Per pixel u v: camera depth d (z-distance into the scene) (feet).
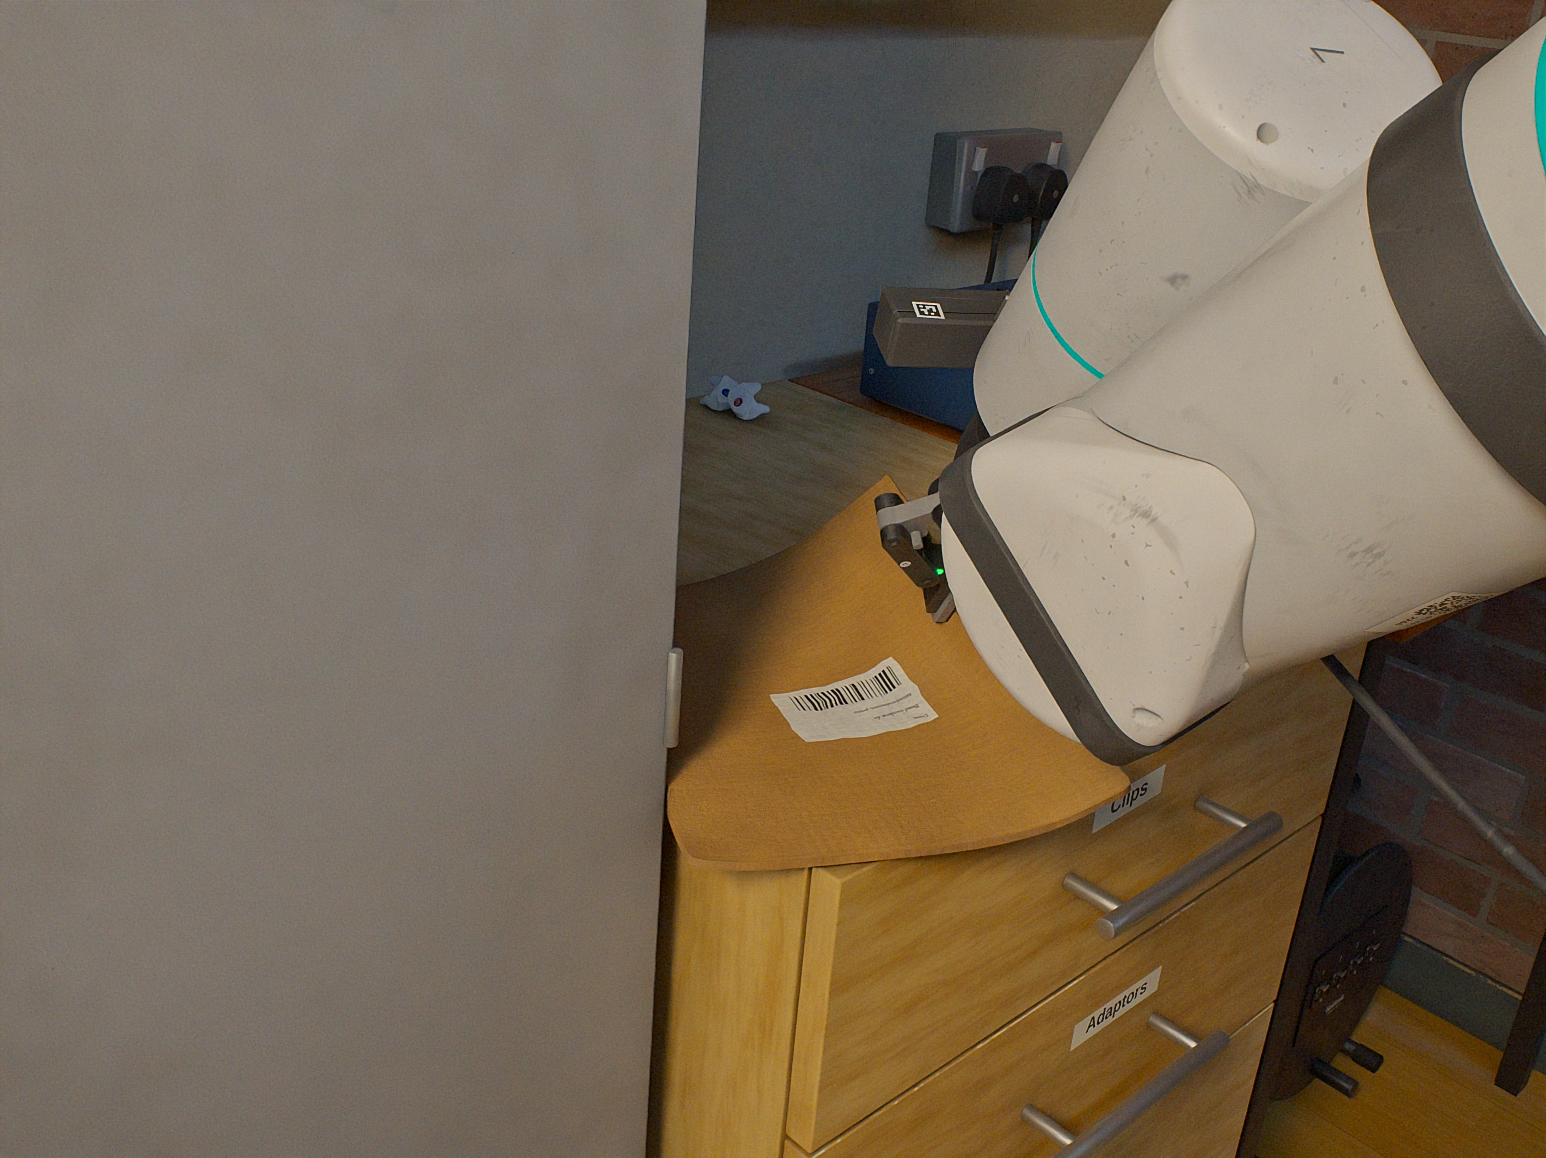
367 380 1.701
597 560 2.035
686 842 2.161
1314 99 1.516
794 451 3.829
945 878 2.367
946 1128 2.665
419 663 1.888
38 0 1.344
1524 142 0.906
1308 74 1.532
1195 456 1.213
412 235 1.677
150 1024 1.797
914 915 2.341
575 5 1.720
